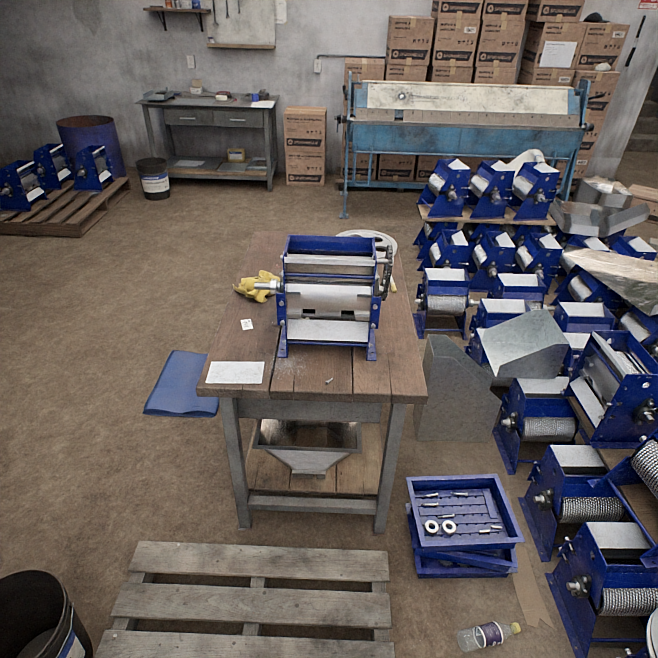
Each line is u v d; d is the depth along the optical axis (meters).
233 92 5.108
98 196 4.472
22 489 2.042
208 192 5.009
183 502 2.010
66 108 5.257
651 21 4.614
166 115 4.643
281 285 1.461
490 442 2.320
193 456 2.207
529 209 3.599
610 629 1.648
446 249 3.313
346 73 4.552
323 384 1.401
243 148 5.462
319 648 1.474
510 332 2.347
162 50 4.889
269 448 1.648
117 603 1.567
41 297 3.277
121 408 2.444
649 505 1.622
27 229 4.009
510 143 4.205
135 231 4.182
